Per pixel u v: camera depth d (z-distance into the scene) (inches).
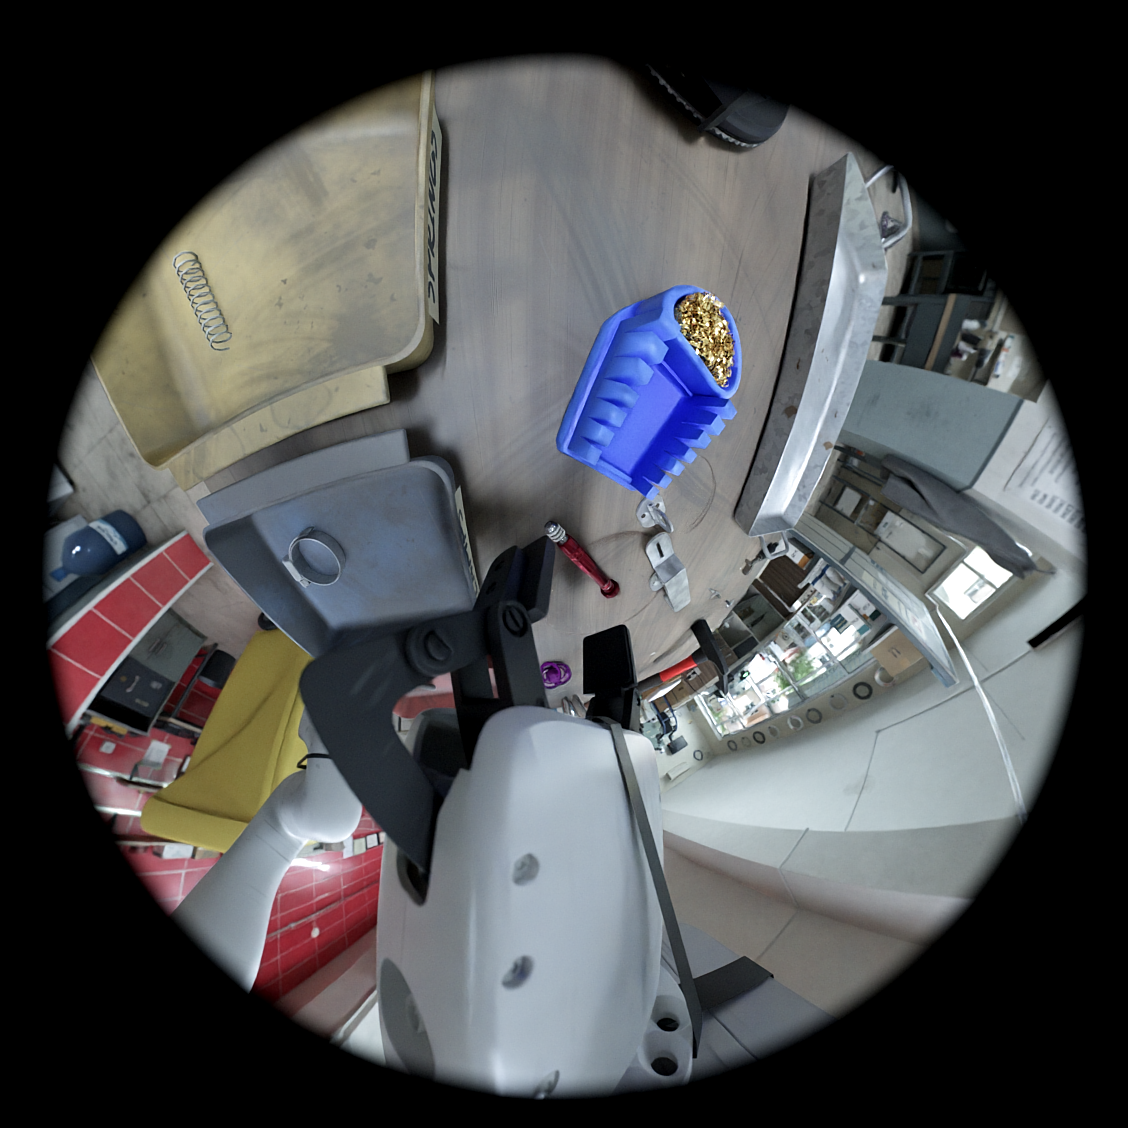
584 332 2.73
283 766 12.04
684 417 3.79
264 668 19.69
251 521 2.04
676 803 132.25
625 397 2.69
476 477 4.21
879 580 27.73
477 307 1.98
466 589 5.85
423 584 5.28
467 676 2.29
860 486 63.59
